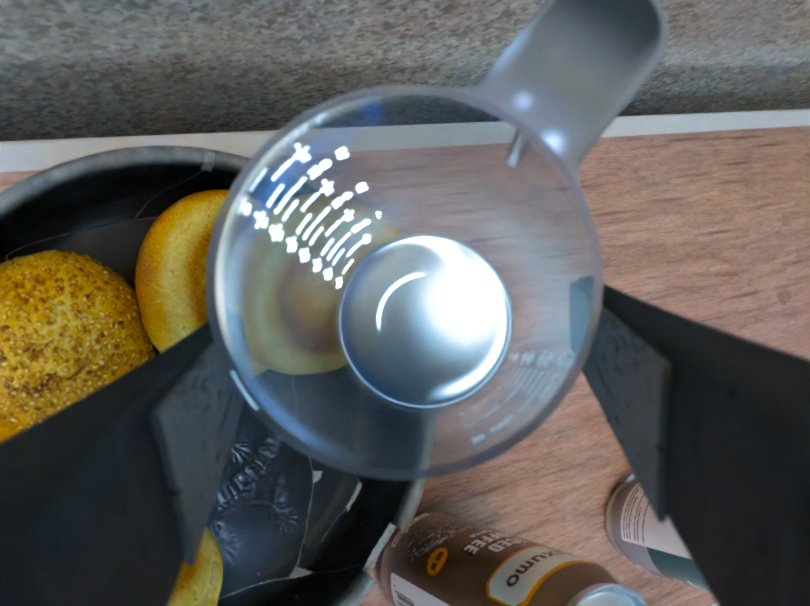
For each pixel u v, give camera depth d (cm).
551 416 38.6
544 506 37.7
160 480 8.3
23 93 28.0
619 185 42.8
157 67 27.9
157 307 24.8
